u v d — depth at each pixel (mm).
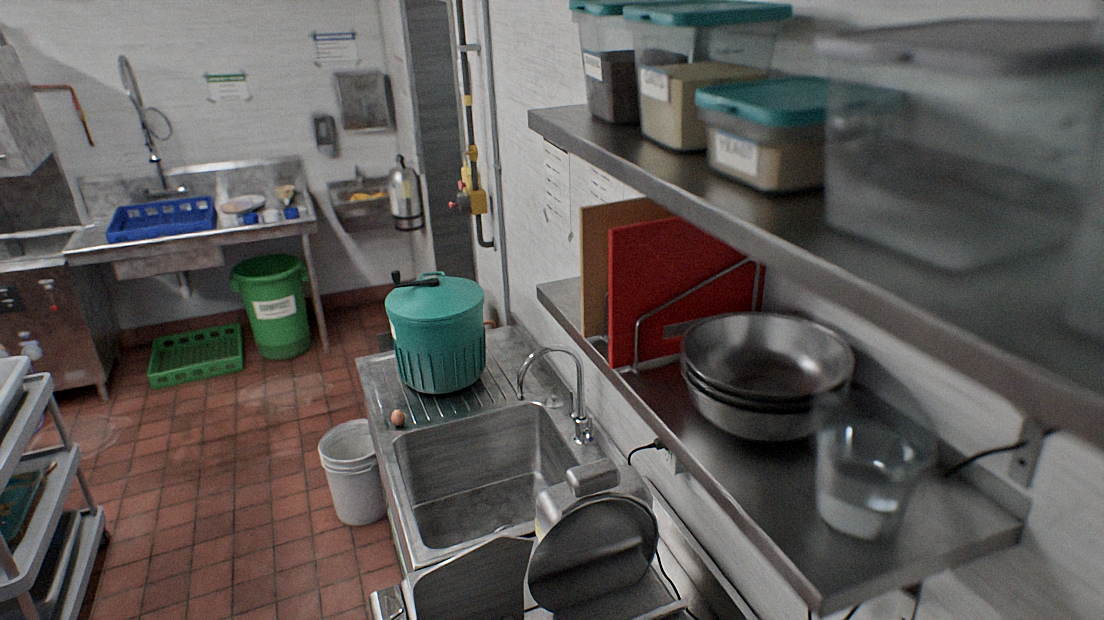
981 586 980
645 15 1013
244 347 4745
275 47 4429
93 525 3019
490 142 2790
